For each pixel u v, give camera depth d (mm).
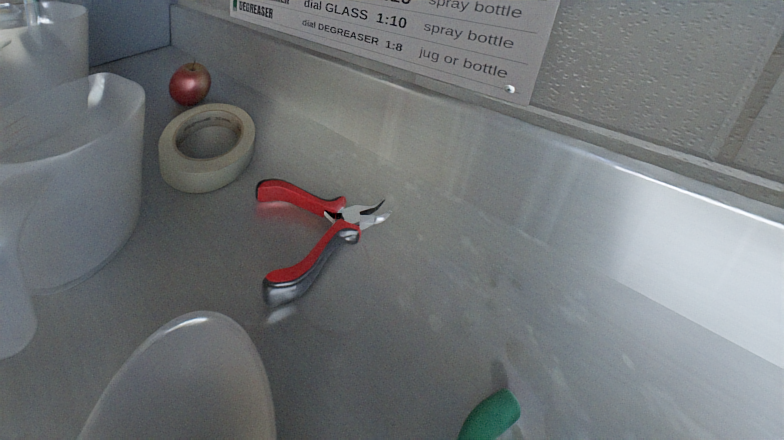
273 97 397
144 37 517
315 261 180
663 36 181
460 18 247
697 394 144
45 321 152
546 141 210
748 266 160
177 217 215
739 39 164
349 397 134
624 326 170
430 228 223
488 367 148
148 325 154
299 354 147
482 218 235
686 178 179
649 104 189
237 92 408
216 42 469
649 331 169
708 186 174
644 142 193
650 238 182
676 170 185
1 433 117
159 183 244
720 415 138
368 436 124
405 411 131
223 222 214
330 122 338
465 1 243
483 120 234
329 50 350
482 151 238
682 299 177
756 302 160
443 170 260
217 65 476
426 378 142
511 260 203
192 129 312
